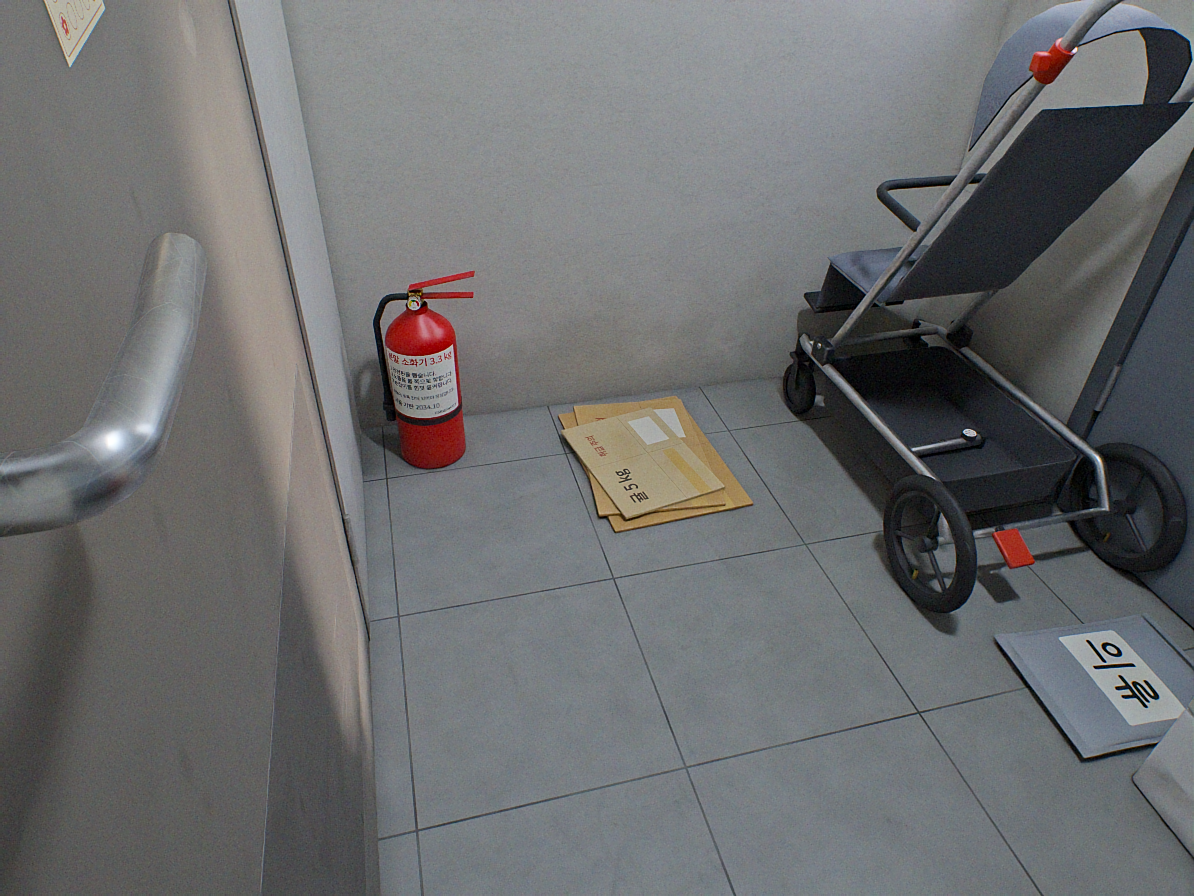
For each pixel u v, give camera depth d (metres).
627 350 1.944
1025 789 1.189
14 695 0.231
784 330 2.030
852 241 1.926
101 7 0.395
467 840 1.109
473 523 1.629
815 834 1.127
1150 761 1.163
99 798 0.276
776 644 1.397
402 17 1.411
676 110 1.632
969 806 1.166
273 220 0.908
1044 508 1.707
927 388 1.915
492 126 1.558
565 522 1.638
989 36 1.710
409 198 1.598
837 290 1.860
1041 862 1.103
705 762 1.213
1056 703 1.293
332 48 1.412
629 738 1.242
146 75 0.462
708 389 2.056
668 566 1.543
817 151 1.765
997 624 1.445
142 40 0.463
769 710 1.289
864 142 1.781
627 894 1.057
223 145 0.668
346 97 1.463
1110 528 1.585
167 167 0.480
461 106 1.522
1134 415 1.498
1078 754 1.237
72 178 0.329
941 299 2.011
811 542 1.606
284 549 0.688
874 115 1.749
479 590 1.483
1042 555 1.591
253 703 0.510
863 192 1.855
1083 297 1.595
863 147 1.787
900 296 1.565
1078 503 1.620
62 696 0.260
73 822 0.255
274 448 0.712
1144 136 1.255
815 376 2.119
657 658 1.367
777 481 1.760
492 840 1.110
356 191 1.564
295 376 0.910
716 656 1.373
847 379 1.860
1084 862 1.104
